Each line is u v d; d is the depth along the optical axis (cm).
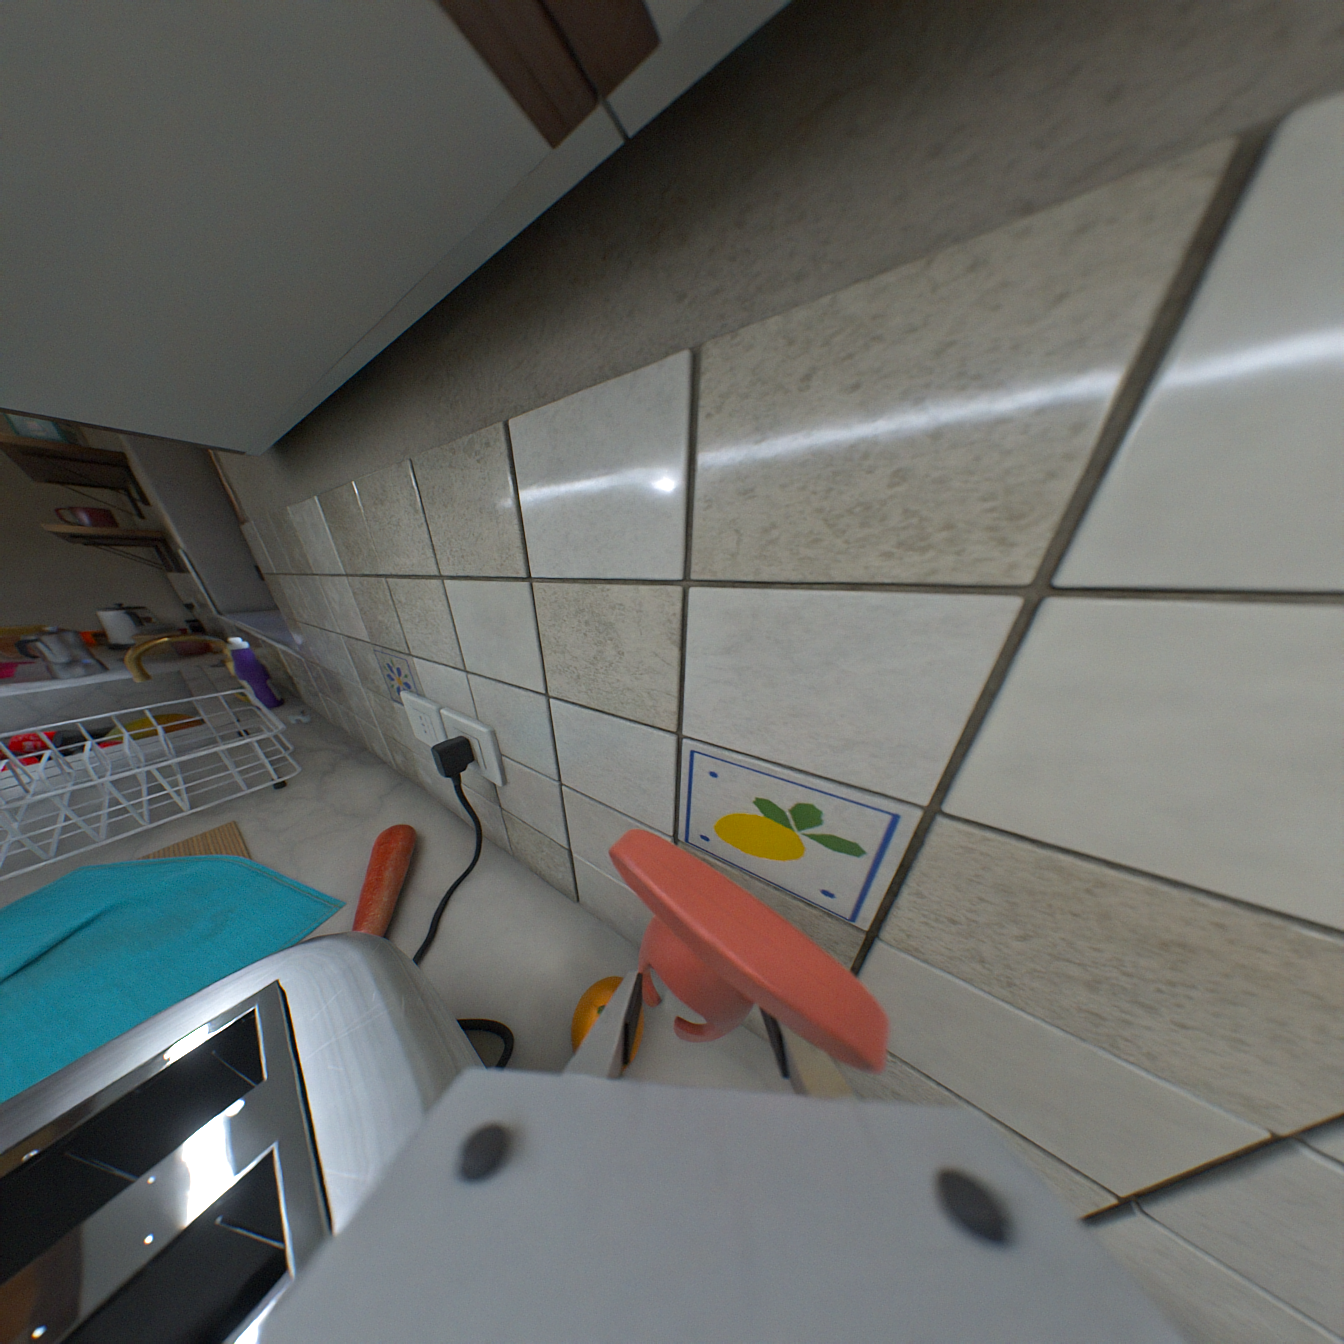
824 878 15.3
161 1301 8.9
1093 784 9.2
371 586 32.3
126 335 17.1
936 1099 16.1
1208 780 8.0
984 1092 14.6
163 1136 12.2
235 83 8.2
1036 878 10.6
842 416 9.4
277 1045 12.4
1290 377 5.9
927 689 10.5
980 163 7.4
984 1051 13.9
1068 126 6.7
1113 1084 11.6
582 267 12.7
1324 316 5.6
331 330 16.8
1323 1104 8.9
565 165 10.1
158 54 7.8
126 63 7.9
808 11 7.9
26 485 176.1
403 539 25.6
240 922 30.5
